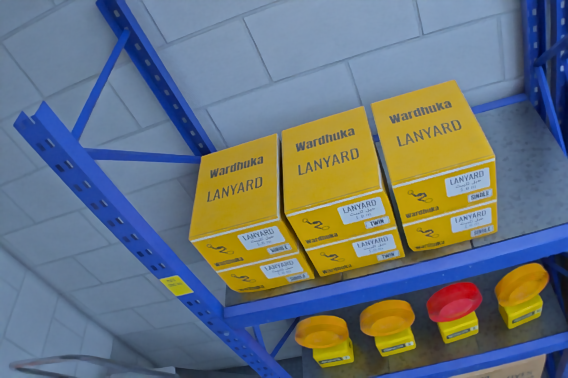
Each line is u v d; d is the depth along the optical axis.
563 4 1.059
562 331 1.325
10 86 1.193
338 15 1.094
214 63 1.181
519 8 1.073
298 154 1.017
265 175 1.010
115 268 1.818
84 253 1.744
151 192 1.513
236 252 1.000
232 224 0.946
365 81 1.232
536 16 1.065
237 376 2.146
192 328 2.181
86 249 1.726
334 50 1.163
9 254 1.736
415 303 1.590
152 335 2.234
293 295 1.070
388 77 1.224
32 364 1.286
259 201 0.962
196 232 0.968
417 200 0.901
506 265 0.974
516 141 1.128
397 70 1.208
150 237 0.890
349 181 0.909
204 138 1.297
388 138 0.949
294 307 1.062
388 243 0.995
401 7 1.079
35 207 1.550
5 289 1.667
